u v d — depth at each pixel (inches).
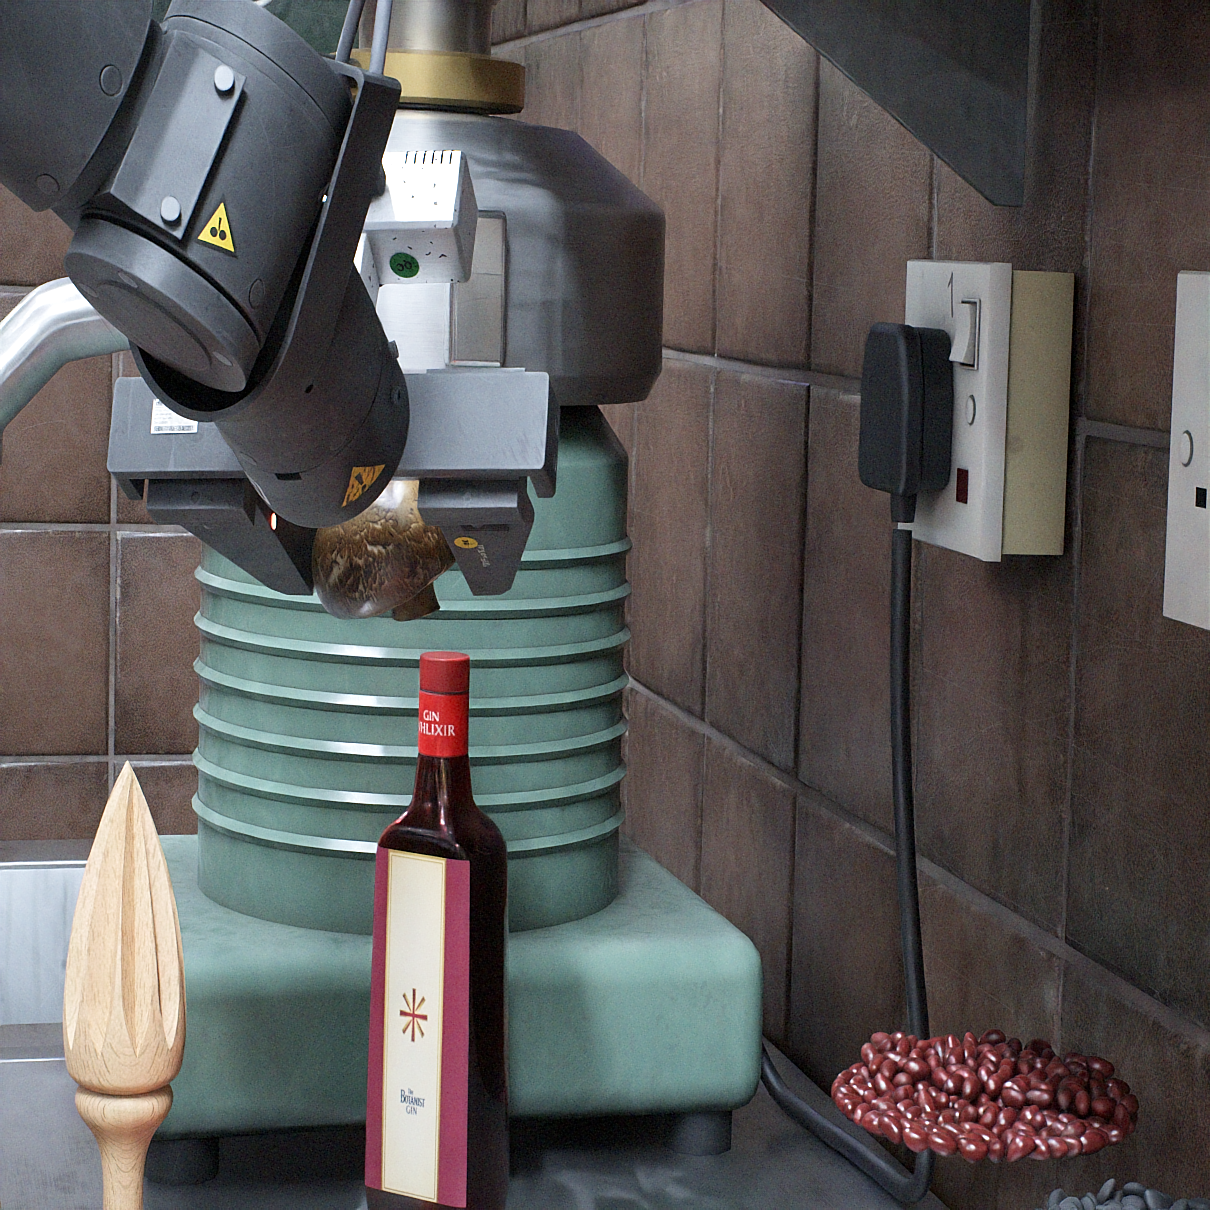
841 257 49.25
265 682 44.75
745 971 45.31
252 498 34.98
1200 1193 35.79
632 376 45.47
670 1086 45.05
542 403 33.84
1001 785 42.18
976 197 43.18
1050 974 40.41
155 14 89.17
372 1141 41.51
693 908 47.31
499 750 44.53
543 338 43.74
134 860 33.52
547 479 33.95
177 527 91.01
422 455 33.91
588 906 46.40
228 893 45.71
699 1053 45.14
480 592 37.27
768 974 53.23
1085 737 39.24
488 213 42.63
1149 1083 37.22
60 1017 65.00
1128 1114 34.04
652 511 61.25
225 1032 42.70
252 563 36.91
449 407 34.02
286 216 29.02
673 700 59.69
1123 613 38.04
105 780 90.99
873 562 47.61
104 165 28.18
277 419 31.28
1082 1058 35.90
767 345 53.34
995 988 42.40
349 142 29.63
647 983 44.76
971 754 43.33
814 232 50.91
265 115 28.70
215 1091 42.74
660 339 46.94
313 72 29.04
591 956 44.60
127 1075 33.25
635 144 62.69
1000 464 39.25
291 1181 43.54
